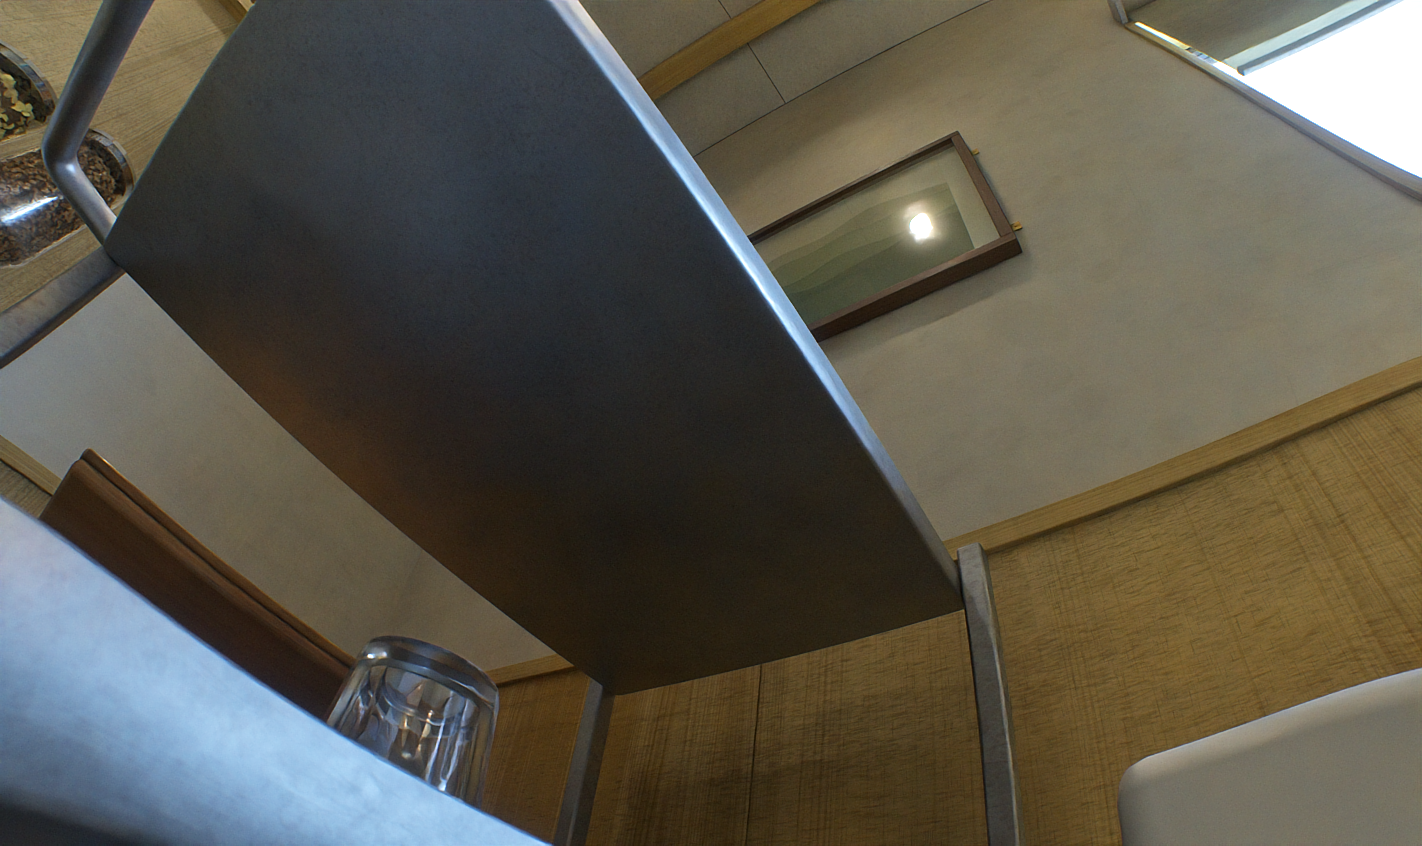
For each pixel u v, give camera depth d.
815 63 2.205
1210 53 1.015
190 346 1.148
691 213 0.370
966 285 1.020
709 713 0.757
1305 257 0.657
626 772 0.761
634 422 0.477
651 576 0.594
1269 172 0.776
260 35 0.306
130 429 0.997
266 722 0.101
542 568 0.604
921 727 0.605
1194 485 0.591
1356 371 0.536
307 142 0.352
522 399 0.473
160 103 1.185
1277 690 0.426
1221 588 0.511
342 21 0.303
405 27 0.306
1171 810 0.204
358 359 0.462
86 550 0.480
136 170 1.109
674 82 2.215
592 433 0.488
